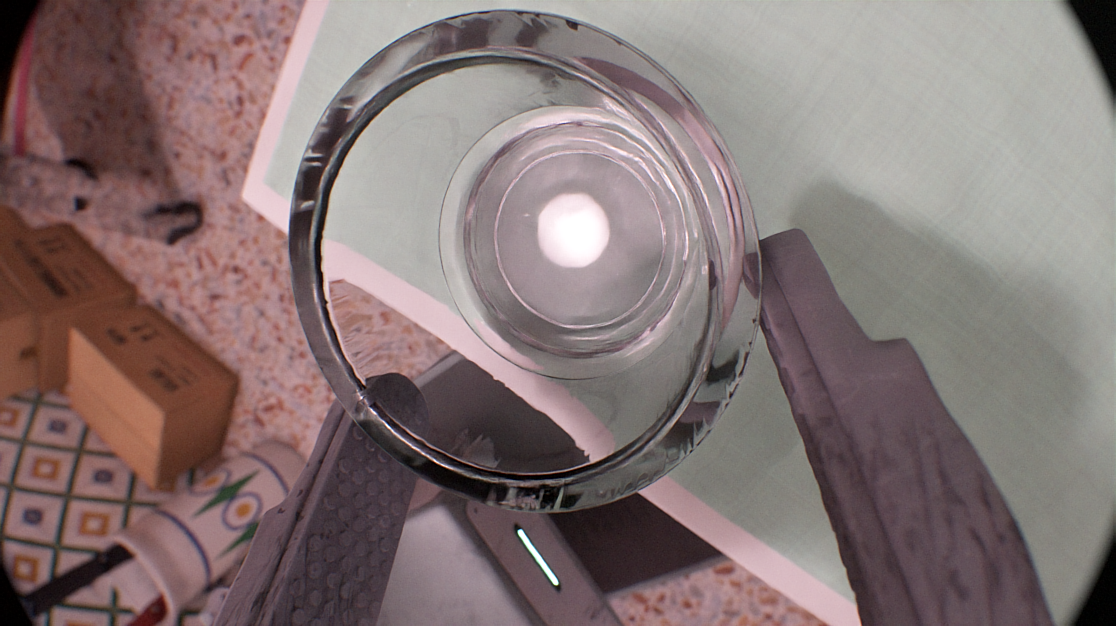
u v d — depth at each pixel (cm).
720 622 107.0
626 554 78.5
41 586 78.5
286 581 8.3
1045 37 10.6
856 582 5.3
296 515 9.3
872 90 12.3
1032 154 11.4
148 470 117.5
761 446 15.6
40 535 96.5
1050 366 12.5
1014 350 12.8
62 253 126.4
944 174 12.3
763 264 8.5
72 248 129.9
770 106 13.1
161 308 132.3
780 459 15.5
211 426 128.5
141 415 112.1
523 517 33.2
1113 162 10.7
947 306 13.0
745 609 104.4
